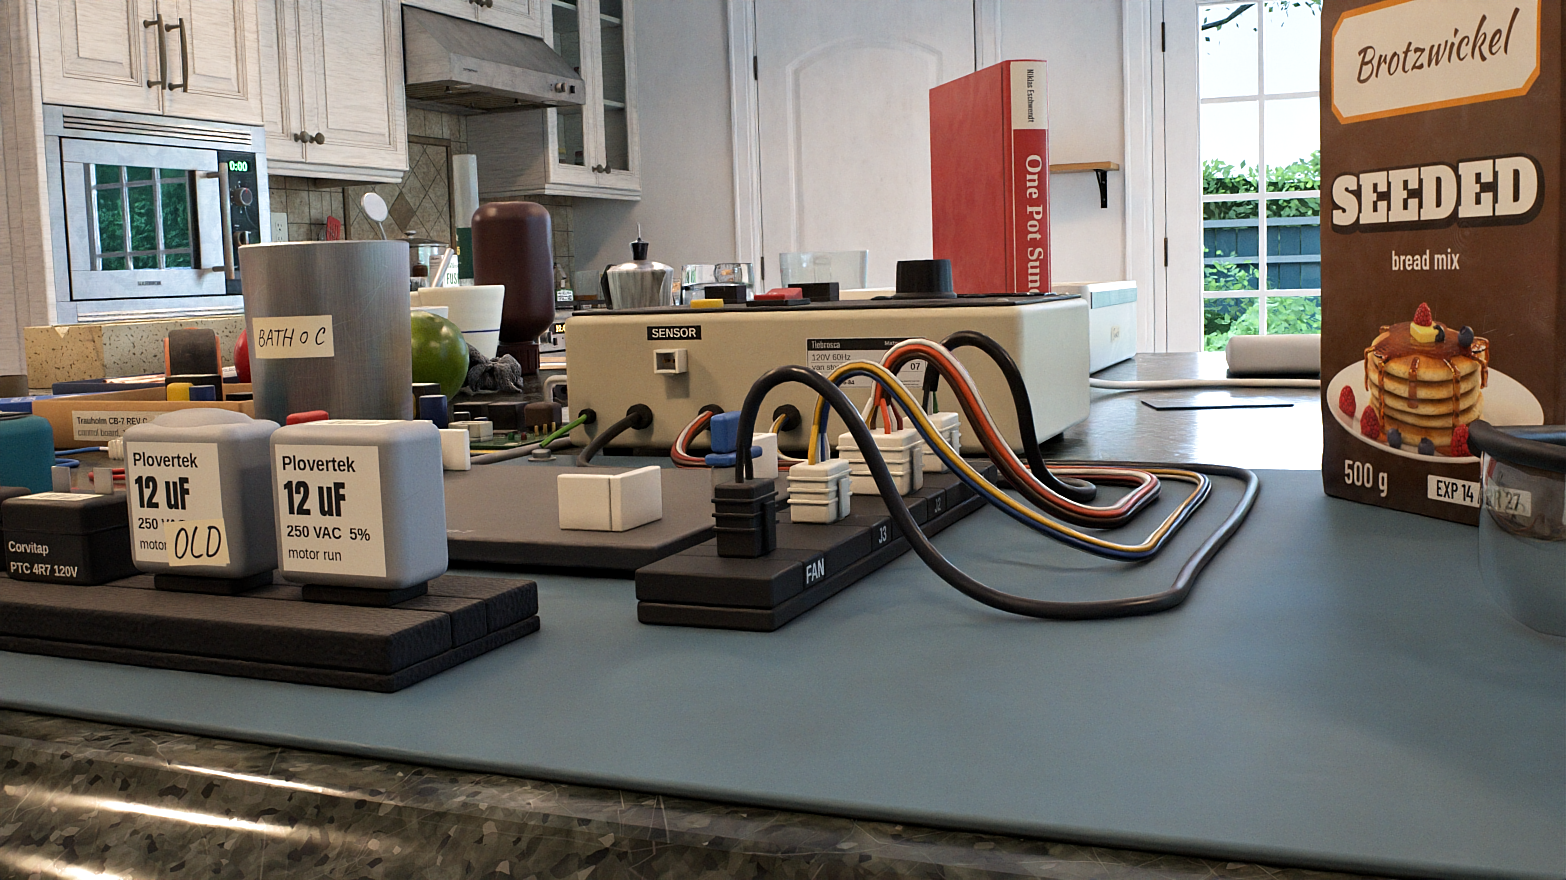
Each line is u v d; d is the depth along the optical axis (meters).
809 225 5.512
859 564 0.409
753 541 0.375
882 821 0.237
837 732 0.274
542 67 4.786
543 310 1.453
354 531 0.332
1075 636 0.340
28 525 0.374
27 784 0.285
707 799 0.248
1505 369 0.441
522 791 0.256
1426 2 0.462
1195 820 0.224
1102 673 0.308
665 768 0.257
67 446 0.878
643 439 0.734
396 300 0.689
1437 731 0.261
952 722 0.278
